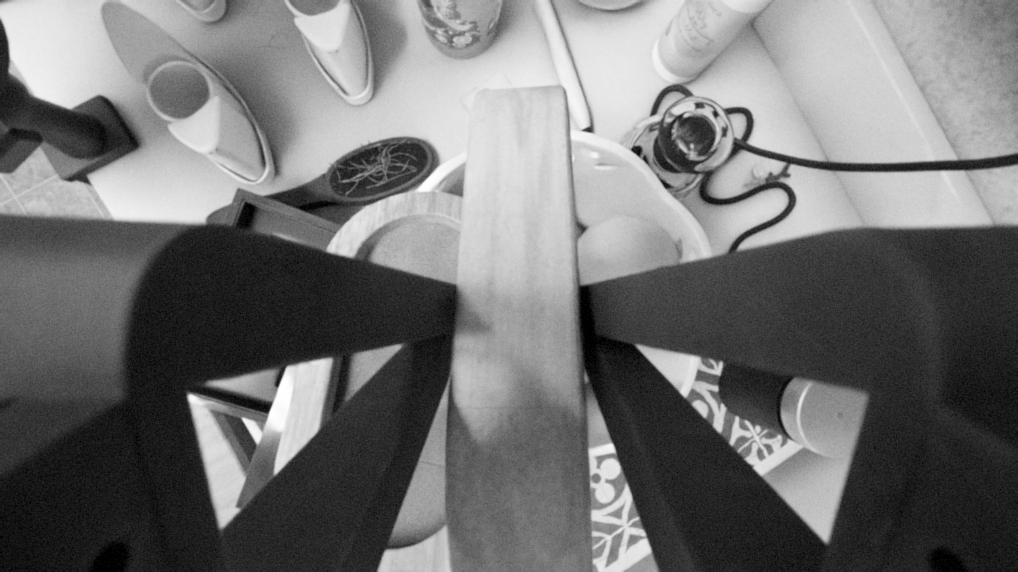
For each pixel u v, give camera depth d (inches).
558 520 2.68
